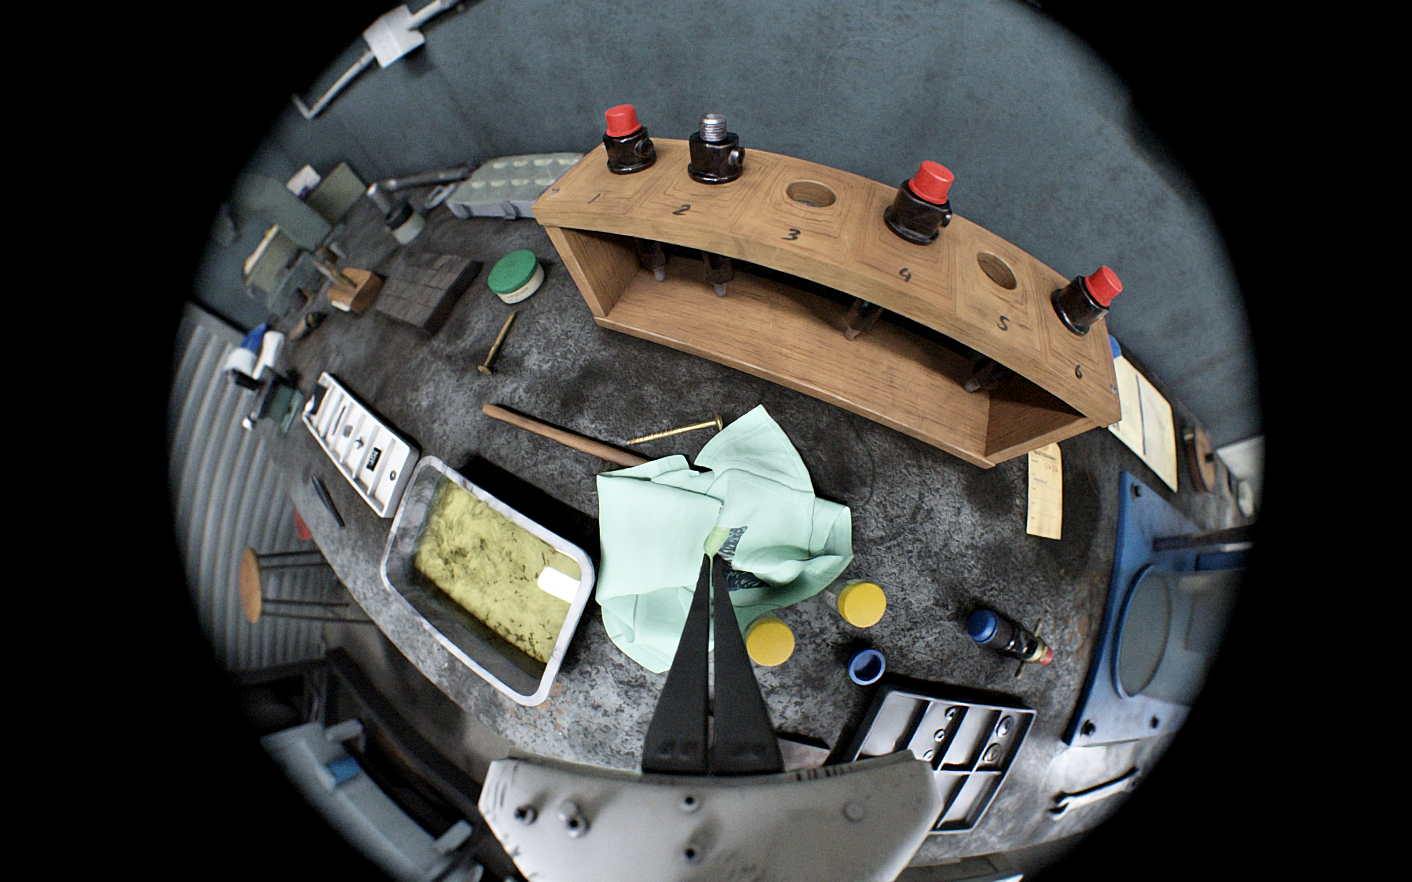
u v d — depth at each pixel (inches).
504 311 11.40
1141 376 9.60
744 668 4.34
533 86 11.02
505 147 15.71
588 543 8.80
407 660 36.97
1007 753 5.73
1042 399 6.35
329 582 39.54
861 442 9.33
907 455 9.16
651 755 2.90
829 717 7.11
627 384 10.15
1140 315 8.55
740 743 3.10
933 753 6.22
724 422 9.66
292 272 13.69
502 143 15.36
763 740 3.13
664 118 12.39
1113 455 8.62
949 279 4.90
